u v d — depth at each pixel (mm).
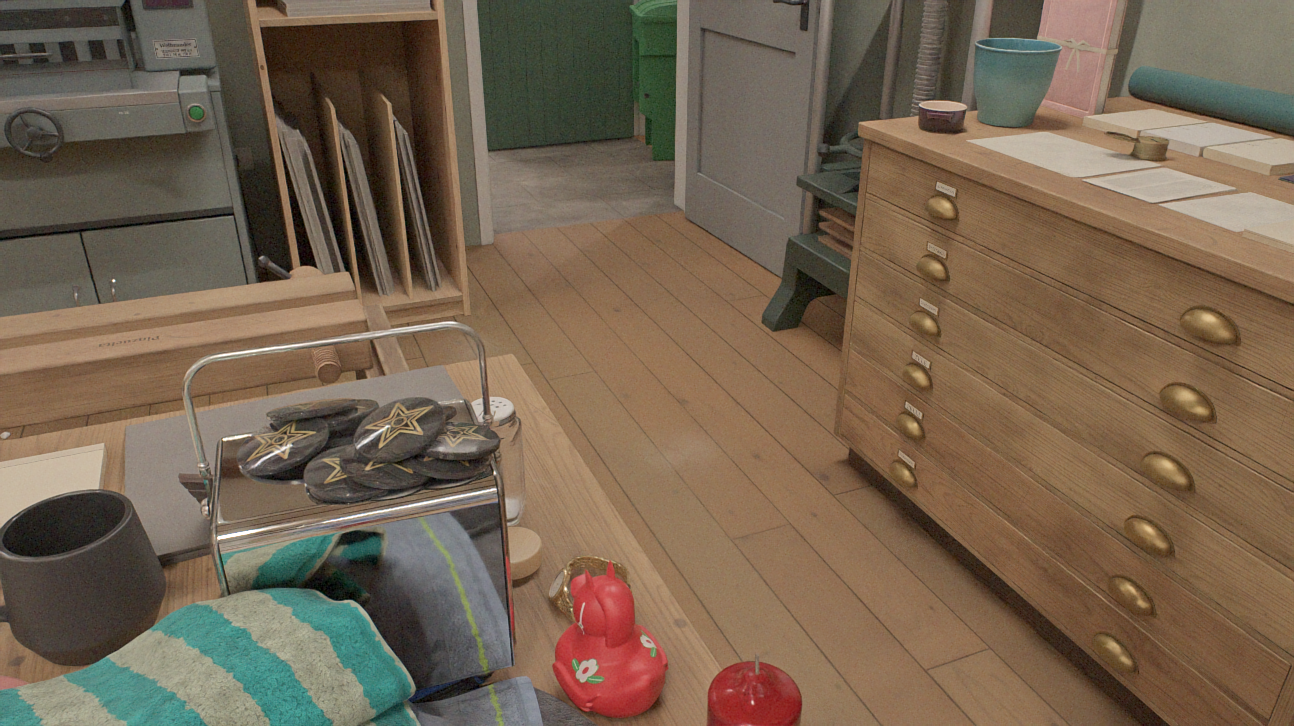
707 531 2272
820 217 4028
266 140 3573
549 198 4671
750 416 2765
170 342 1366
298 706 478
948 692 1822
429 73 3233
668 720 632
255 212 3664
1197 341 1461
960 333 1969
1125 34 2508
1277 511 1387
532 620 717
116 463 907
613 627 607
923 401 2126
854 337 2338
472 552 587
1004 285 1827
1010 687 1835
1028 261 1758
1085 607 1774
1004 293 1830
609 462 2541
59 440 944
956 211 1914
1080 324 1669
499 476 582
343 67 3560
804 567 2154
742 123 3800
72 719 460
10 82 2510
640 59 5068
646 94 5225
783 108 3512
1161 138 1881
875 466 2351
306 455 581
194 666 482
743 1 3601
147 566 680
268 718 468
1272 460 1381
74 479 861
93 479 861
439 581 587
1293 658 1404
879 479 2412
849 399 2407
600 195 4721
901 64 3370
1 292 2653
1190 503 1522
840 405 2448
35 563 624
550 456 922
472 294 3574
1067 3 2193
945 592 2080
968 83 2375
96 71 2662
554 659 681
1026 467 1861
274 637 505
